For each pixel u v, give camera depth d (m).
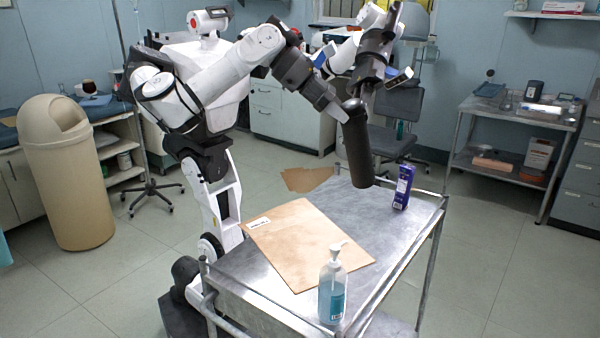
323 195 1.479
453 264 2.422
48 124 2.133
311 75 0.925
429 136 3.608
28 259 2.475
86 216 2.432
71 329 1.997
